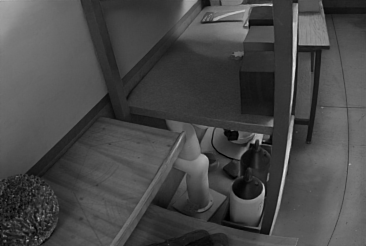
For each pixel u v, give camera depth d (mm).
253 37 751
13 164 589
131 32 956
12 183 482
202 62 987
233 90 788
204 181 1074
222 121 691
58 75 696
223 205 1131
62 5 703
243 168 942
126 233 461
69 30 724
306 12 2001
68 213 528
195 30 1266
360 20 3134
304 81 2194
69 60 726
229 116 694
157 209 864
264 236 648
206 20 1320
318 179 1519
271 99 627
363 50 2548
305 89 2098
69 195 573
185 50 1110
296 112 1908
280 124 560
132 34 961
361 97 1978
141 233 795
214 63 958
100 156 665
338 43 2871
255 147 905
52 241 472
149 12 1053
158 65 1057
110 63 790
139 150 650
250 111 671
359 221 910
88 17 749
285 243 591
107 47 778
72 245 456
